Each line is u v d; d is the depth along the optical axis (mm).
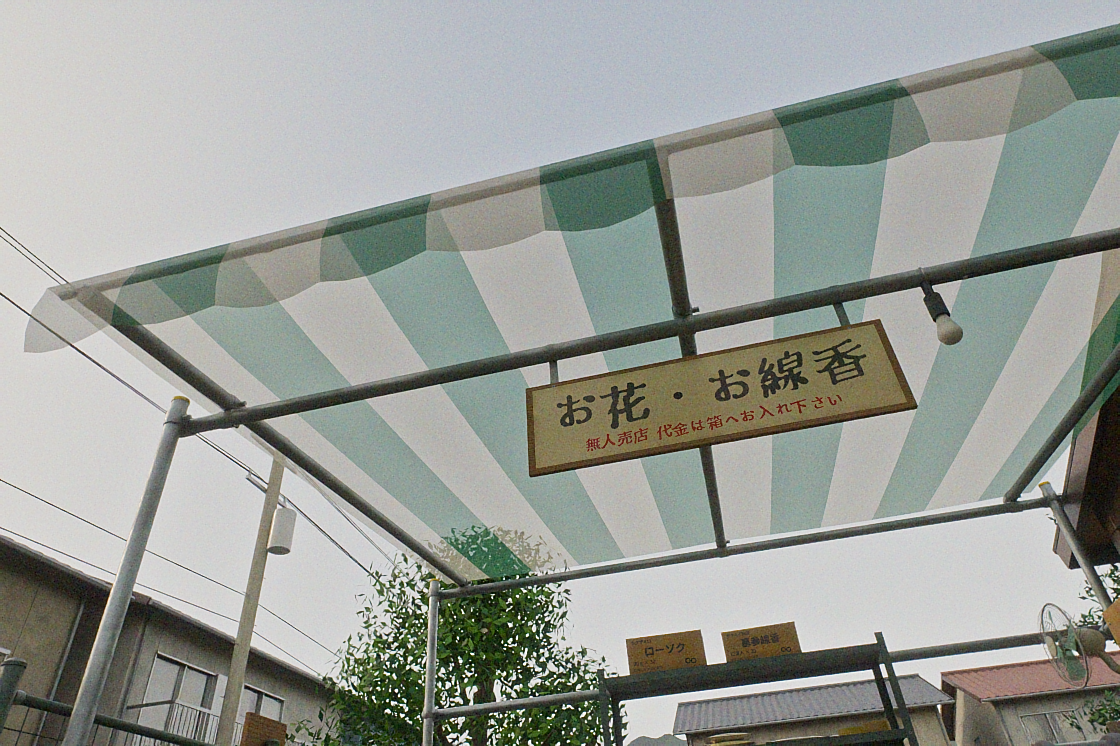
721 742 2950
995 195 1729
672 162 1474
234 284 1613
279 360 2074
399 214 1596
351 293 1862
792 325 2119
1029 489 3504
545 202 1512
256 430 2321
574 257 1818
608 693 3404
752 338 2173
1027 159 1651
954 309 2093
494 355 2112
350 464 2667
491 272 1834
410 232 1544
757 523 3566
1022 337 2263
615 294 1950
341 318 1934
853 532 3563
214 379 2150
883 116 1412
